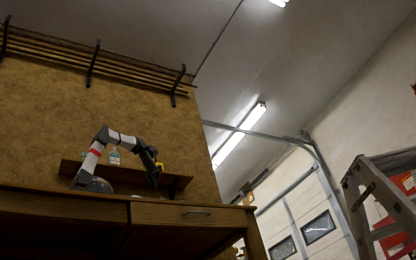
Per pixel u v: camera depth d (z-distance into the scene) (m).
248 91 3.462
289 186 4.146
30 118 1.807
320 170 3.741
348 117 3.604
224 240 1.490
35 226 1.199
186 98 2.809
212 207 1.372
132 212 1.142
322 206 3.648
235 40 2.883
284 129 4.182
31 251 1.282
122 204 1.164
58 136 1.839
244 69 3.194
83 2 2.260
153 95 2.596
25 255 1.254
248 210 1.489
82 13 2.330
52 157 1.721
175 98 2.724
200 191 2.151
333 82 3.640
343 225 3.317
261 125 4.001
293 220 4.019
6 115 1.722
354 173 1.091
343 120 3.665
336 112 3.783
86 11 2.326
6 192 0.943
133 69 2.465
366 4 2.812
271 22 2.799
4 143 1.600
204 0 2.493
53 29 2.367
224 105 3.558
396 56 3.113
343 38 3.116
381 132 3.165
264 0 2.601
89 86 2.250
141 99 2.483
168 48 2.797
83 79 2.288
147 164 1.614
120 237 1.221
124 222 1.118
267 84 3.437
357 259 3.050
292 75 3.406
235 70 3.179
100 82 2.366
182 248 1.469
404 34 3.044
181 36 2.726
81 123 2.004
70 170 1.666
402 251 0.882
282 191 4.247
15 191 0.964
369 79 3.407
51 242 1.352
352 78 3.634
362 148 3.353
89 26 2.436
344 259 3.197
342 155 3.589
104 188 1.490
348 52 3.293
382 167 1.147
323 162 3.829
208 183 2.242
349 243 3.190
